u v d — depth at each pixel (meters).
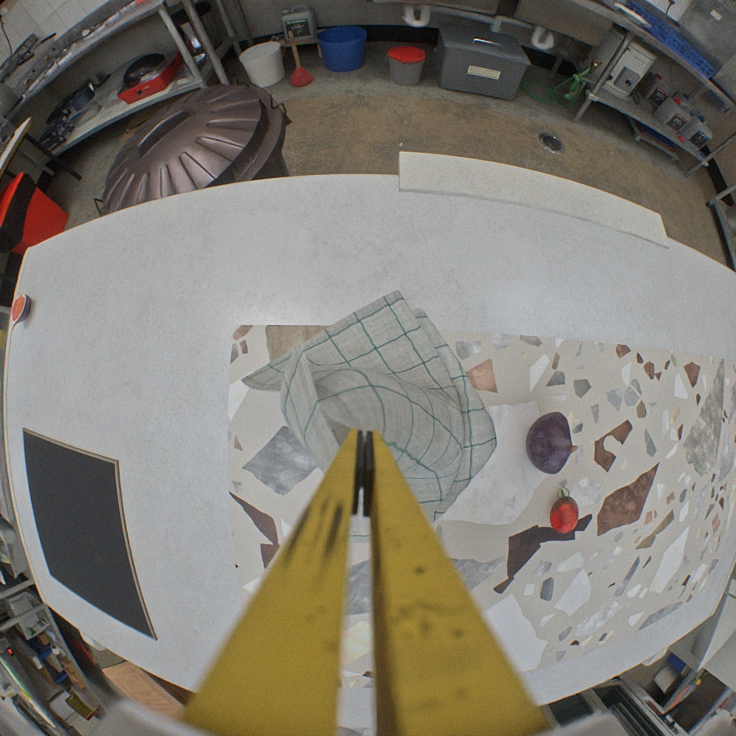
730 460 0.280
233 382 0.302
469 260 0.309
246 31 1.084
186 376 0.304
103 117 1.076
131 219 0.323
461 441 0.245
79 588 0.276
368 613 0.281
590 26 0.569
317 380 0.172
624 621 0.266
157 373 0.305
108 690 0.986
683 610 0.258
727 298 0.303
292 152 1.272
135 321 0.311
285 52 1.365
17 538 0.842
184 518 0.292
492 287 0.307
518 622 0.275
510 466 0.292
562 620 0.272
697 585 0.261
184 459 0.297
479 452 0.280
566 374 0.298
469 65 1.080
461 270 0.309
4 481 0.860
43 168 1.164
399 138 1.270
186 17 0.724
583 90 1.324
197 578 0.286
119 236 0.322
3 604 0.552
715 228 1.233
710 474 0.281
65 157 1.372
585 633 0.268
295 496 0.293
